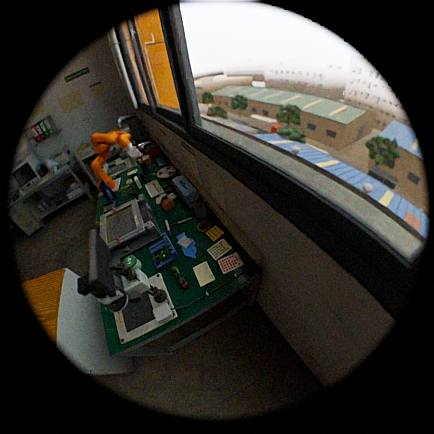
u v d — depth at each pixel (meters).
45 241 2.074
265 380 0.850
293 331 0.747
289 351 0.964
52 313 0.594
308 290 0.464
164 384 0.879
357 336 0.314
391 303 0.207
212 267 0.752
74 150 2.538
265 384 0.829
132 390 0.828
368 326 0.271
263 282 0.824
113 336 0.558
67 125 2.221
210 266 0.756
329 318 0.412
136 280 0.492
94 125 2.509
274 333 1.075
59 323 0.588
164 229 0.953
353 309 0.308
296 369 0.863
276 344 1.017
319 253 0.356
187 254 0.812
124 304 0.507
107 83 2.205
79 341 0.653
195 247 0.836
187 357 1.023
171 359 1.016
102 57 1.879
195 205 0.965
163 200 1.015
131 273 0.455
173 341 1.114
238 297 1.314
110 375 0.897
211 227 0.920
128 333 0.556
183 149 1.000
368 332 0.274
